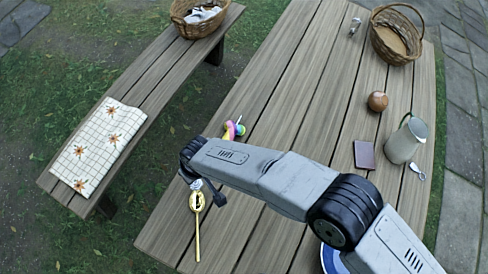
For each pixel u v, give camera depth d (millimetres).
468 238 1610
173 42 1596
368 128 1051
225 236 808
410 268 322
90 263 1364
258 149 485
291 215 396
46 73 1963
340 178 372
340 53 1245
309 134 1009
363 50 1284
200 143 613
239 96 1060
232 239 806
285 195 384
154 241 778
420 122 901
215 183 887
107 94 1377
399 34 1373
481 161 1969
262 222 839
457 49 2756
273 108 1049
